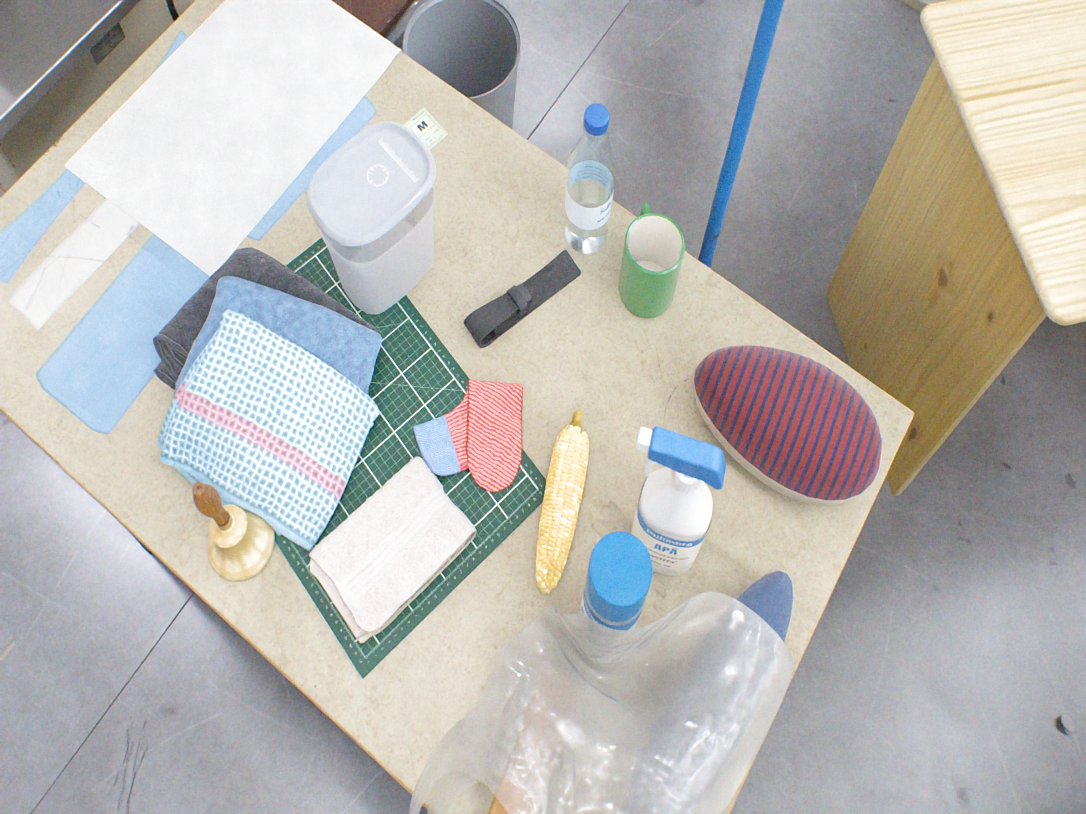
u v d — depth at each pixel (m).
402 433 1.210
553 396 1.241
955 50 1.616
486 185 1.364
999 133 1.551
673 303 1.301
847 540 1.181
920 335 1.880
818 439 1.123
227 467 1.130
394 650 1.110
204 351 1.159
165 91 1.405
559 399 1.240
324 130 1.389
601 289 1.306
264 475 1.129
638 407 1.240
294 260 1.301
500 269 1.312
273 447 1.134
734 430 1.150
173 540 1.150
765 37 1.177
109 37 1.698
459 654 1.111
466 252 1.320
